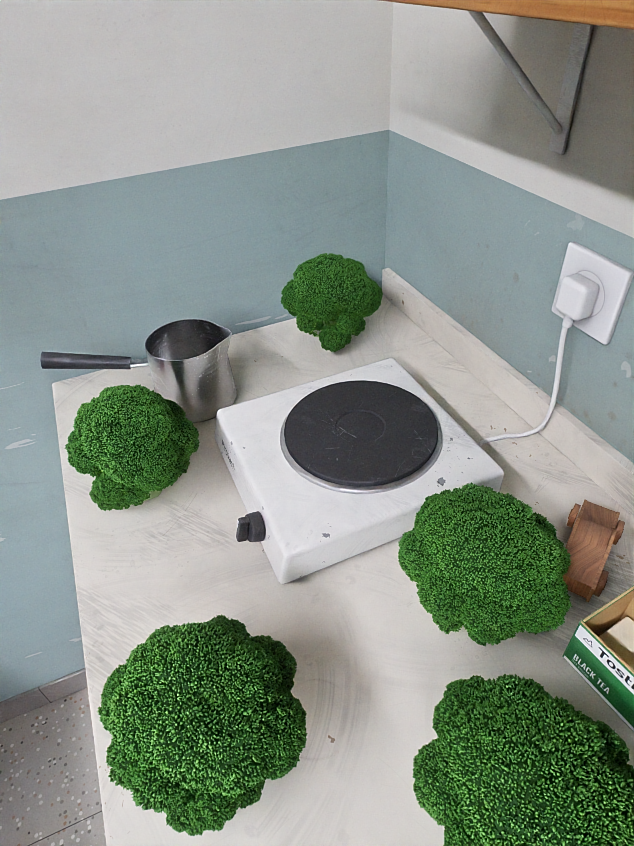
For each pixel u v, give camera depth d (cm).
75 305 83.5
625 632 49.2
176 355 82.2
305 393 72.2
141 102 71.5
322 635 53.3
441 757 36.1
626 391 59.4
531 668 49.9
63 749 130.9
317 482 59.9
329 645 52.5
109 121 71.3
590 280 57.5
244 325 97.3
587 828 30.4
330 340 84.5
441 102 73.2
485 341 80.0
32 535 106.4
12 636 120.8
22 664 127.6
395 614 54.5
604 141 53.0
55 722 135.6
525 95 60.0
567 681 48.9
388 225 95.8
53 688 136.2
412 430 64.0
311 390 72.6
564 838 30.1
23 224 74.4
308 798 43.3
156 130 74.1
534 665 50.1
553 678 49.1
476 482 59.4
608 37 49.5
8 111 66.7
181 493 68.1
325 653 52.0
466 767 33.9
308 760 45.3
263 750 36.6
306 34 74.3
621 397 60.3
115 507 63.8
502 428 73.7
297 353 89.6
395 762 44.9
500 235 70.3
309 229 91.3
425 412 66.3
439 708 40.1
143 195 78.2
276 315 98.7
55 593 118.1
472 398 78.7
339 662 51.3
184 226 83.0
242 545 61.8
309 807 42.9
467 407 77.3
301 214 89.2
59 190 73.7
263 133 79.6
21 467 96.5
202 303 91.6
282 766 37.7
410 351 88.3
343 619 54.5
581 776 31.9
